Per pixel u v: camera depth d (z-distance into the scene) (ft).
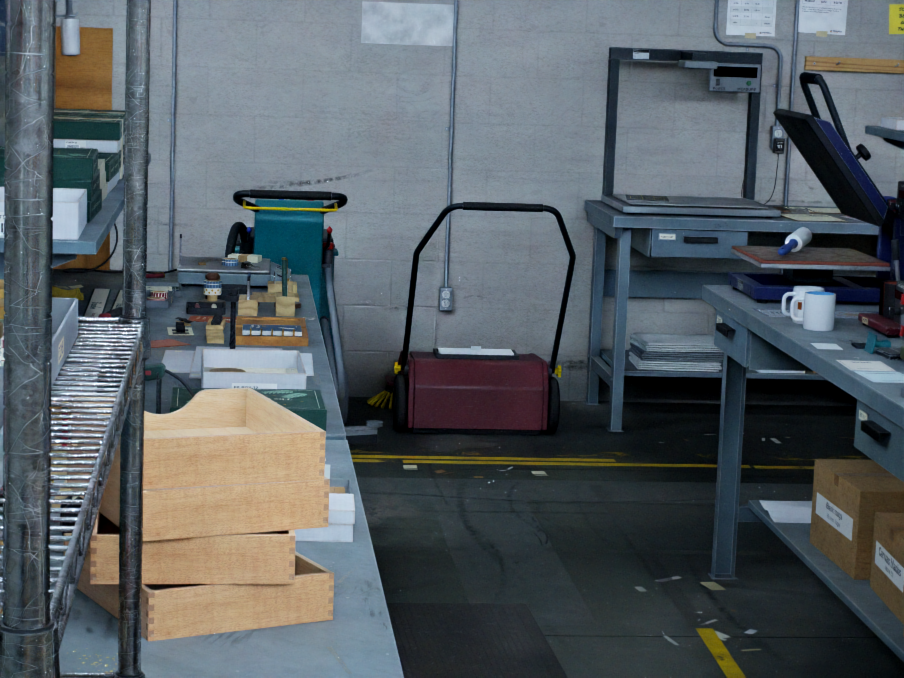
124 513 7.601
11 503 3.720
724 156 30.705
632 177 30.624
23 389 3.679
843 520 18.682
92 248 12.826
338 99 30.052
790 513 20.716
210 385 13.801
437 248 30.515
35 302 3.663
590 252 30.736
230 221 30.173
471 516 23.689
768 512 20.798
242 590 8.873
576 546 22.518
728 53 29.783
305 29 29.856
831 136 19.705
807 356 17.258
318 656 8.584
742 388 21.244
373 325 30.600
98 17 29.560
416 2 29.945
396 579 20.948
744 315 19.435
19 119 3.611
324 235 27.494
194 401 9.763
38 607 3.750
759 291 19.896
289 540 8.841
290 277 19.303
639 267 30.839
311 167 30.164
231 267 19.786
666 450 27.721
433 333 30.701
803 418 30.334
